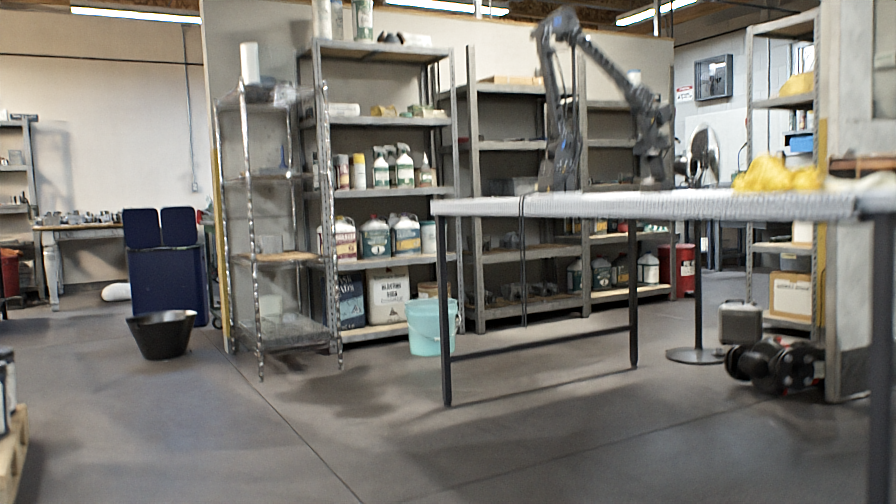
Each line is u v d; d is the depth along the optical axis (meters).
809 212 1.307
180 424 2.739
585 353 3.644
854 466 2.081
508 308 4.345
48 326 5.177
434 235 4.193
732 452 2.227
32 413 2.970
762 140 6.897
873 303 1.253
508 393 2.979
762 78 6.843
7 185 6.875
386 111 3.931
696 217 1.597
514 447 2.348
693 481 2.022
